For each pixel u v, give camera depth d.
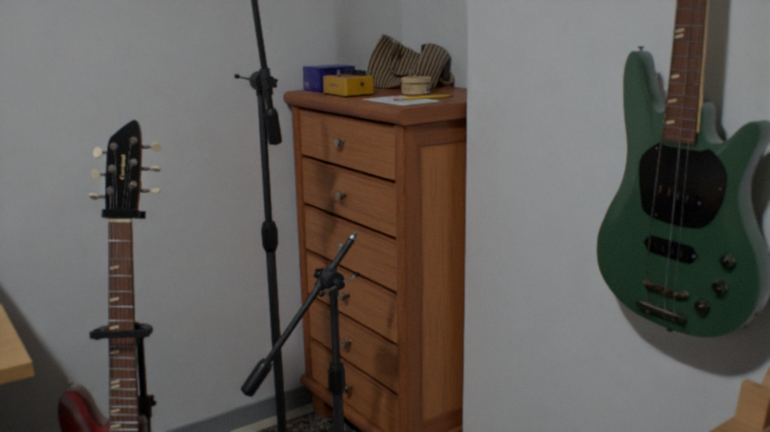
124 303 1.370
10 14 1.734
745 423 0.943
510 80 1.690
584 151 1.549
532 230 1.714
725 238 1.197
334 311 1.634
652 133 1.290
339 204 2.069
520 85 1.667
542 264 1.706
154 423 2.179
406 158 1.783
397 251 1.852
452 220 1.925
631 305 1.386
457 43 2.200
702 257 1.239
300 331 2.418
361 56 2.335
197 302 2.180
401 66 2.226
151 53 1.951
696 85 1.194
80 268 1.958
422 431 2.018
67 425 1.401
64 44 1.819
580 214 1.587
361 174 1.960
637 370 1.530
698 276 1.250
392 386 2.002
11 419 1.930
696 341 1.402
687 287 1.272
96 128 1.908
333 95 2.041
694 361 1.412
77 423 1.399
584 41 1.500
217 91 2.081
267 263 1.815
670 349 1.454
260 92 1.702
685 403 1.445
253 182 2.207
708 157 1.200
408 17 2.369
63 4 1.798
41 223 1.876
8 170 1.804
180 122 2.037
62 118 1.854
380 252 1.939
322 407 2.383
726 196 1.188
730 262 1.182
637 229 1.346
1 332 1.263
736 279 1.192
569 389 1.701
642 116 1.304
